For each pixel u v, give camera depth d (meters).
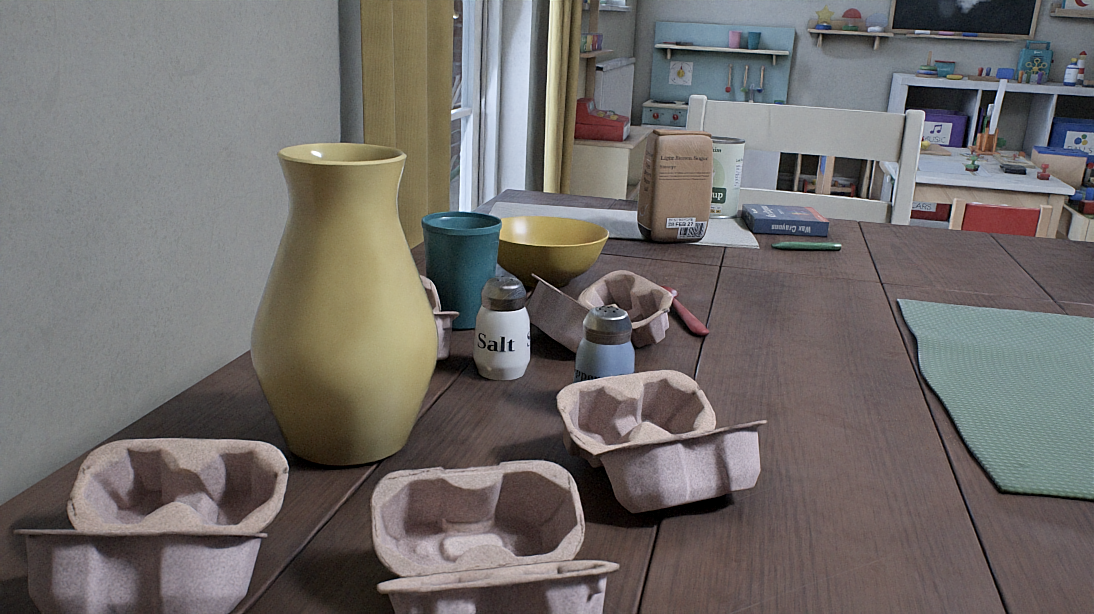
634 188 3.859
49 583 0.404
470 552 0.446
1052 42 4.934
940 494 0.582
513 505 0.498
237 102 1.464
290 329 0.539
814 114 1.523
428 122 1.925
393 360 0.548
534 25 3.185
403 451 0.605
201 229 1.409
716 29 5.285
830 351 0.824
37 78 1.061
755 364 0.785
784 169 5.449
